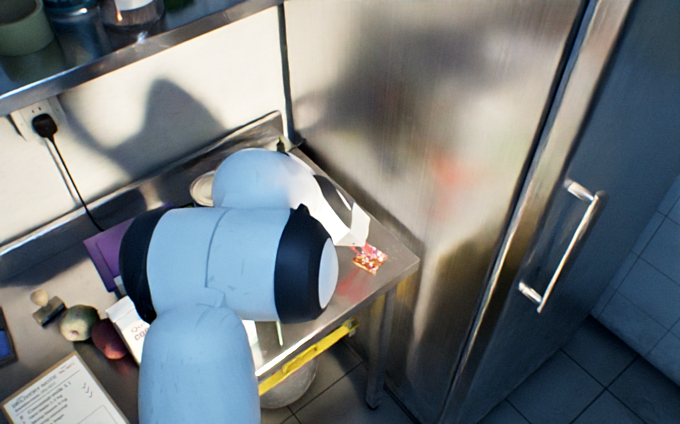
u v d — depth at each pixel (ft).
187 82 4.236
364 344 6.342
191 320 1.601
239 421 1.630
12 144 3.666
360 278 4.149
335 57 3.967
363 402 6.424
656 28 2.403
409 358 5.514
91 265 4.242
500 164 3.155
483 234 3.593
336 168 4.786
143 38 2.830
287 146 5.054
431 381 5.360
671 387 6.510
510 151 3.043
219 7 3.011
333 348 6.854
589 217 2.976
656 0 2.222
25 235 4.151
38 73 2.651
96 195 4.337
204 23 2.973
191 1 3.052
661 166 4.127
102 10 2.821
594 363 6.705
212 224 1.774
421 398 5.768
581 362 6.714
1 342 3.790
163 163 4.565
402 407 6.384
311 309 1.738
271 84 4.788
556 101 2.694
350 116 4.192
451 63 3.077
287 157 2.157
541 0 2.449
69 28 2.893
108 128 4.046
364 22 3.512
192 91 4.315
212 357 1.557
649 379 6.574
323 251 1.756
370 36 3.532
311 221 1.815
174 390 1.546
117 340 3.631
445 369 4.990
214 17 2.989
